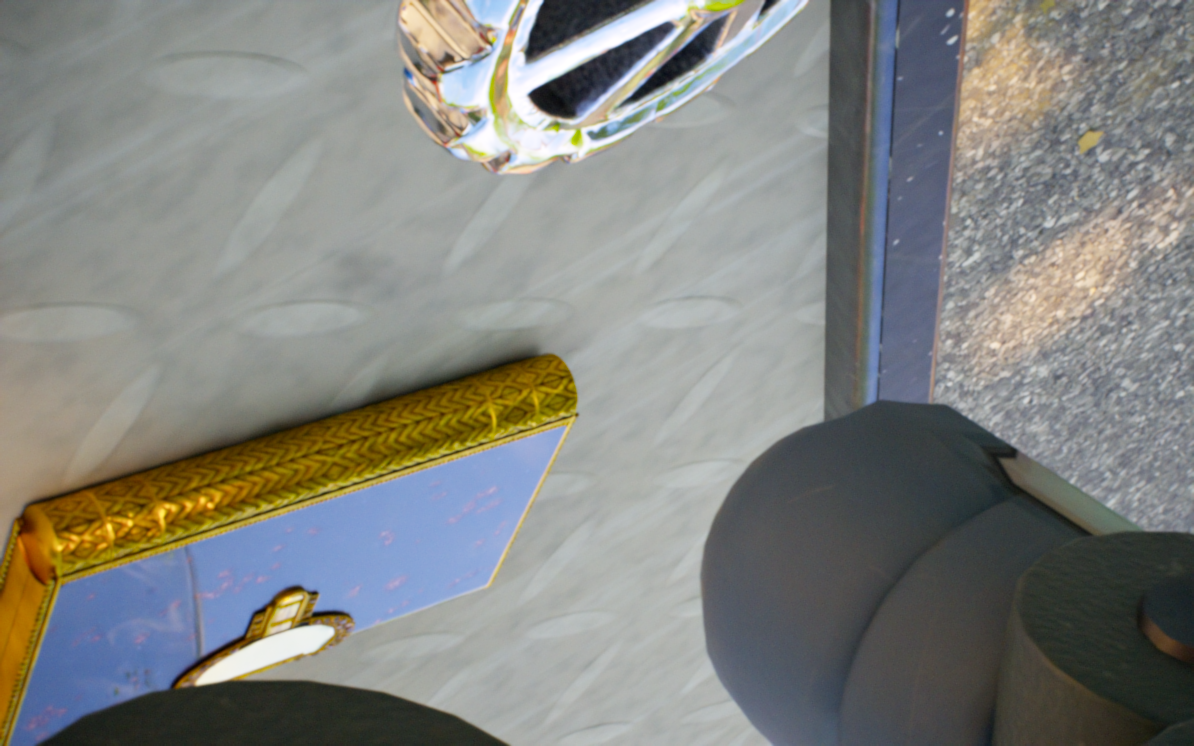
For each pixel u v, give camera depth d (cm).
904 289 50.2
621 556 55.8
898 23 42.4
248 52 36.0
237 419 43.1
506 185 42.2
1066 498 11.4
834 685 11.1
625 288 46.9
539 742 61.2
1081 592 10.5
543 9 24.1
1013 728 10.3
